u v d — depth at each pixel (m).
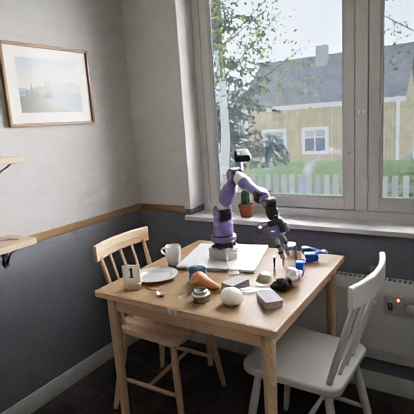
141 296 1.663
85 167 2.401
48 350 2.249
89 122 2.381
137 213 2.787
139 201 2.798
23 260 2.099
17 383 2.103
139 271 1.733
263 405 2.105
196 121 2.597
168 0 2.390
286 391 2.006
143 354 2.651
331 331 2.008
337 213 2.259
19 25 2.021
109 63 2.517
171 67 2.466
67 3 2.245
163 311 1.566
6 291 2.030
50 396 2.259
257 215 2.460
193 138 2.579
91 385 2.367
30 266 2.133
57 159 2.239
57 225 2.259
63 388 2.329
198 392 2.241
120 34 2.581
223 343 2.639
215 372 2.408
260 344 1.410
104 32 2.472
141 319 2.107
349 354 1.591
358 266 2.100
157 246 2.796
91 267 2.474
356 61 2.063
